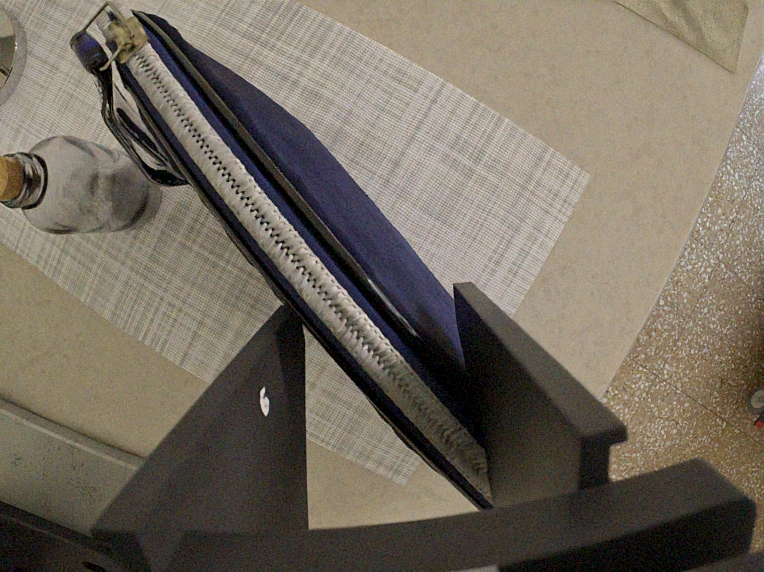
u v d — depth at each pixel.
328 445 0.233
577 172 0.223
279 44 0.210
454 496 0.241
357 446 0.233
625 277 0.232
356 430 0.232
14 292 0.219
